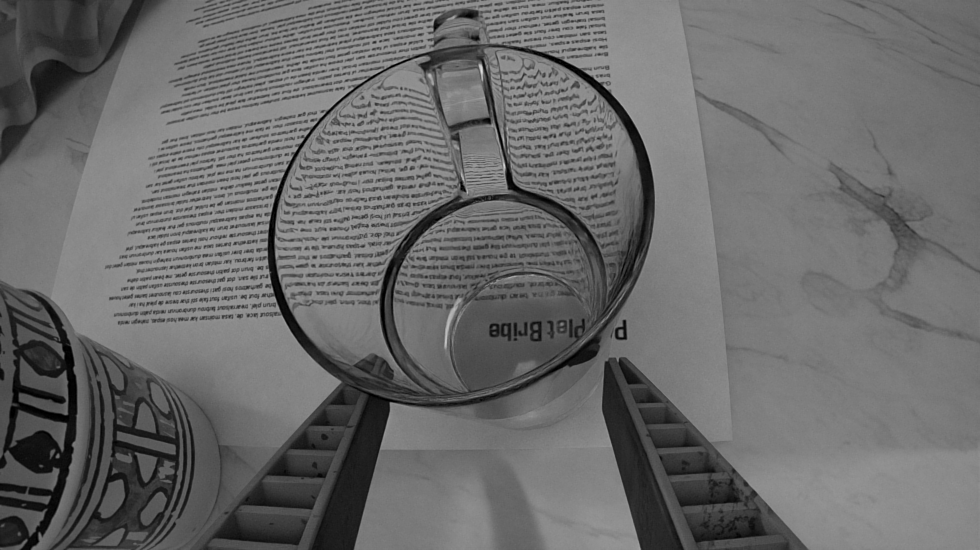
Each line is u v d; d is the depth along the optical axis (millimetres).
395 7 285
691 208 224
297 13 298
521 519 201
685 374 206
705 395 202
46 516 138
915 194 209
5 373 127
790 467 190
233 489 223
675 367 207
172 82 302
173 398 210
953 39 227
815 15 242
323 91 276
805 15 243
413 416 219
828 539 180
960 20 229
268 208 260
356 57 279
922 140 215
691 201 225
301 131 271
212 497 219
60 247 283
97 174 293
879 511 179
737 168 226
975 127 212
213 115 286
